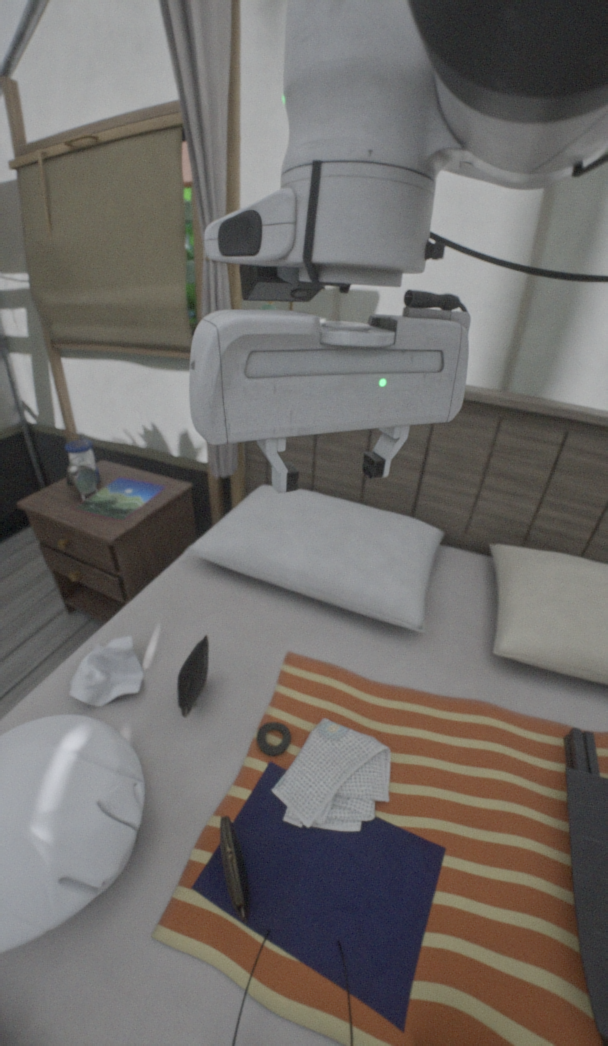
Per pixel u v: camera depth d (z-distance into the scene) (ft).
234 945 1.238
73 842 1.148
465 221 2.799
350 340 0.702
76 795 1.244
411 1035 1.033
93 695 2.107
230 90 2.606
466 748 2.005
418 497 3.726
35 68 3.404
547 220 2.547
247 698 2.266
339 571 2.772
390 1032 1.039
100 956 1.174
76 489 4.033
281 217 0.618
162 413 4.954
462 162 0.579
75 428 5.727
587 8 0.228
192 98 2.316
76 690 2.064
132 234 3.656
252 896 1.396
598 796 1.594
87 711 2.106
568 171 0.505
